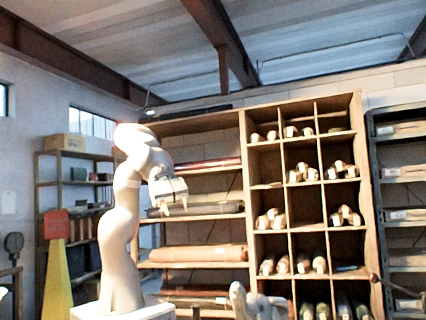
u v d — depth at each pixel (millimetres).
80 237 4184
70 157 4631
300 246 2855
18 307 3145
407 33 4111
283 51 4339
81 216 4780
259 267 2514
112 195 5552
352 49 4457
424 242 2563
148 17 3266
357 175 2392
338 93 2267
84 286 4529
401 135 2278
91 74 4140
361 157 2203
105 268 1557
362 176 2194
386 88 2727
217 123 2879
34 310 3870
